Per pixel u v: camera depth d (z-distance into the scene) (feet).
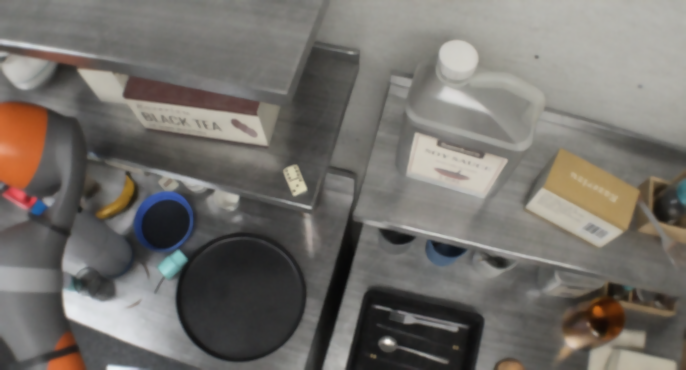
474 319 4.336
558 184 2.482
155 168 2.809
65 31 1.814
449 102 2.194
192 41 1.763
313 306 4.446
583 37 2.338
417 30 2.675
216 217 4.772
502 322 4.481
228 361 4.203
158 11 1.827
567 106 2.889
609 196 2.452
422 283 4.638
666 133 2.792
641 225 2.691
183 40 1.767
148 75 1.789
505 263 4.629
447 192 2.863
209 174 2.785
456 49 2.085
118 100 2.943
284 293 4.476
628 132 2.885
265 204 4.814
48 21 1.843
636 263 2.675
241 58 1.727
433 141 2.408
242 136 2.752
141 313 4.426
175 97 2.520
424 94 2.218
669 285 2.616
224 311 4.419
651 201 2.650
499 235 2.762
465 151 2.393
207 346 4.299
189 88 2.538
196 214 4.786
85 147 2.377
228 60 1.726
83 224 3.684
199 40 1.764
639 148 2.952
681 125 2.671
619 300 4.359
